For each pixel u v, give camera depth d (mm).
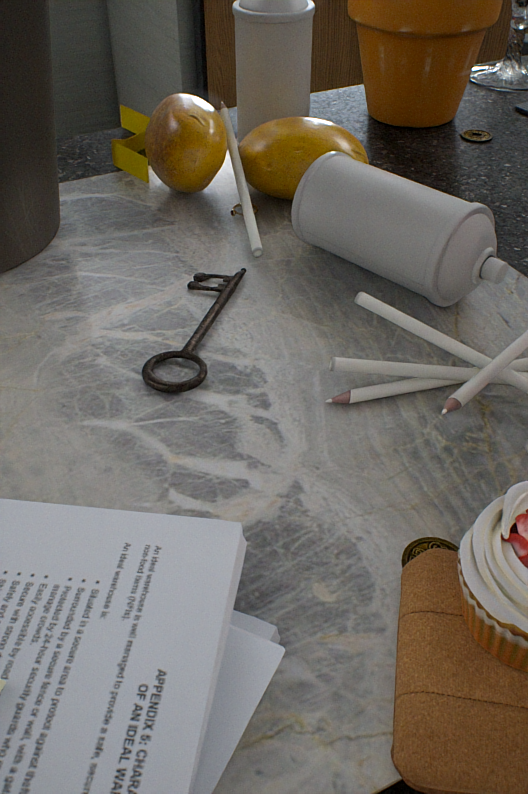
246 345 484
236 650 307
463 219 473
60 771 260
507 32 1405
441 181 671
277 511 379
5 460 406
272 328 498
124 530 340
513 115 790
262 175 611
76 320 505
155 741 268
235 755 288
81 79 2462
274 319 505
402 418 431
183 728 271
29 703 278
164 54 2044
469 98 828
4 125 481
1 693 281
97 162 702
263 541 365
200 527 341
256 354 476
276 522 374
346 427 425
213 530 339
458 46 702
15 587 317
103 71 2479
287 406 439
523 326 499
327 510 379
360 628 329
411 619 315
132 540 335
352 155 600
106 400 443
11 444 415
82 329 497
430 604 318
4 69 460
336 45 1657
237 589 344
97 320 505
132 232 596
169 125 597
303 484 393
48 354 477
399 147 728
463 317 507
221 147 605
